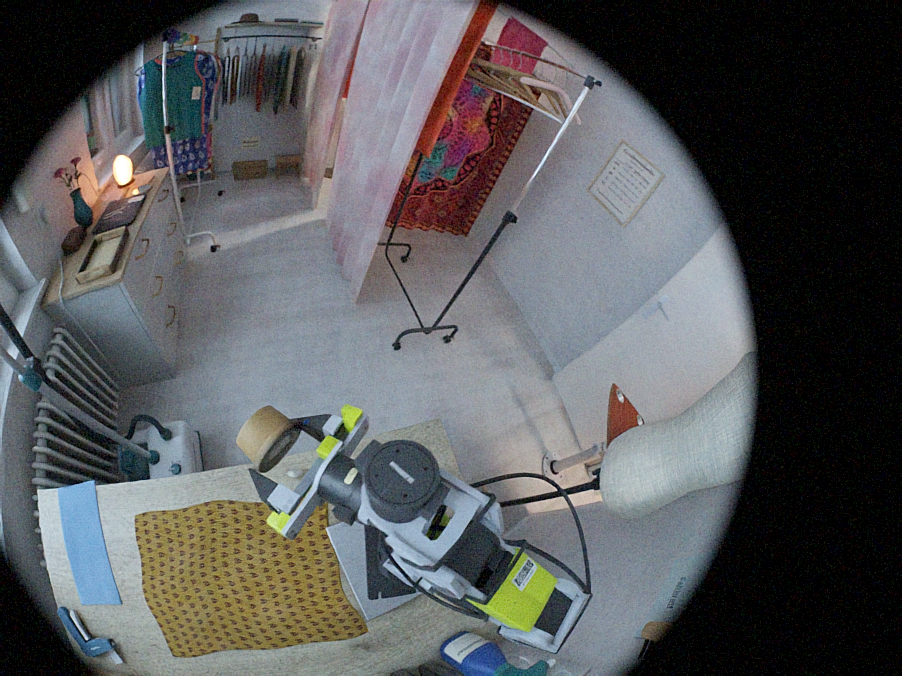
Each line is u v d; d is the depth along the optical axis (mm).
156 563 382
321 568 467
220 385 1374
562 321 1882
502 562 208
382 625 429
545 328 2062
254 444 285
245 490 506
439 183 2018
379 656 391
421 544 196
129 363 1069
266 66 1472
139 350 1028
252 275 1758
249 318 1599
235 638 353
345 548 485
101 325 804
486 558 201
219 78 956
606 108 787
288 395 1440
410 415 1544
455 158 1773
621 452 487
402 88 776
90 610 262
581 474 1626
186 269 1669
